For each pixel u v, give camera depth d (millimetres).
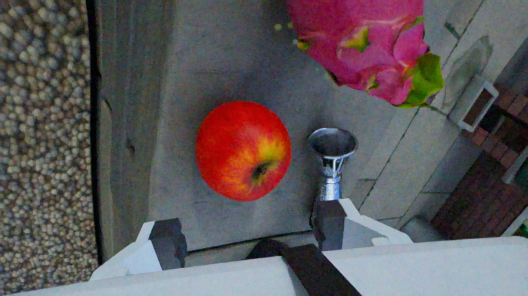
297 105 223
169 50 144
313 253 78
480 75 1147
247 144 165
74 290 76
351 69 135
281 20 156
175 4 126
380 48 119
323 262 73
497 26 947
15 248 594
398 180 1562
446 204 2243
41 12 336
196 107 182
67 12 349
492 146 1388
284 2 147
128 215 405
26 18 333
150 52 164
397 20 110
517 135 1637
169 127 183
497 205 1906
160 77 159
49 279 726
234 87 183
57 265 711
